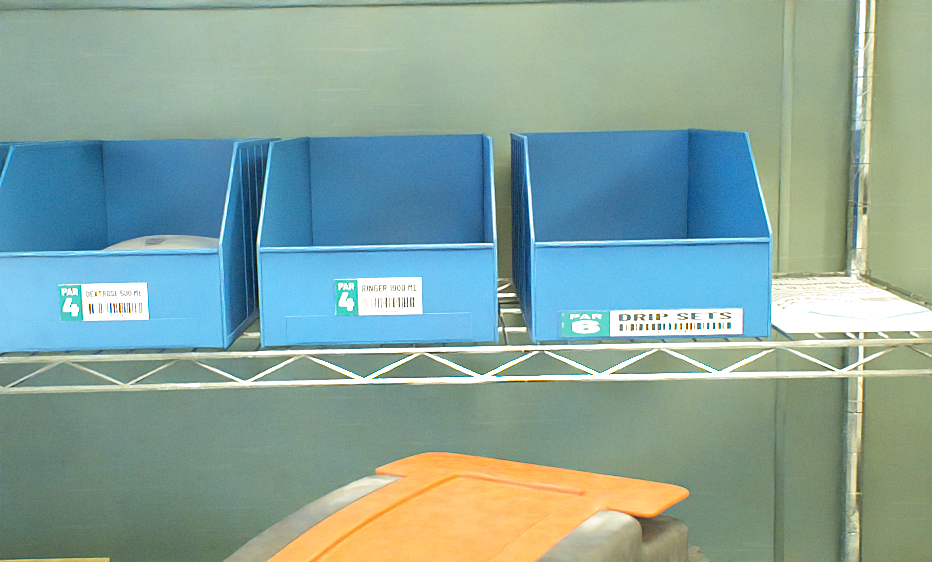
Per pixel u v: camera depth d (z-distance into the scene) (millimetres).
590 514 832
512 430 1529
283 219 1195
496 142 1477
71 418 1525
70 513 1543
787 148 1477
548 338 1065
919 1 1455
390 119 1472
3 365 1515
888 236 1495
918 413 1527
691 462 1536
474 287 1058
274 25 1456
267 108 1470
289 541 806
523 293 1196
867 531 1549
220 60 1462
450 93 1468
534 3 1453
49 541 1548
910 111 1473
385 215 1422
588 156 1412
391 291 1057
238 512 1544
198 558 1552
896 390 1523
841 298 1182
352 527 822
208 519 1545
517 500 885
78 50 1460
